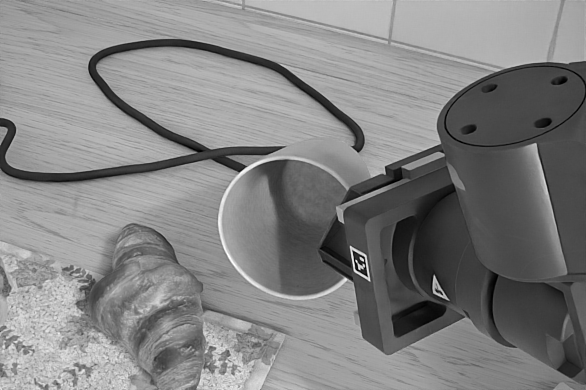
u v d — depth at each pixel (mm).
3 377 636
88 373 643
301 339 680
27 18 952
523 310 396
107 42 927
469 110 372
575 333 381
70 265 712
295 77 888
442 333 689
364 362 668
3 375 637
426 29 929
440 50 938
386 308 460
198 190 784
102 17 958
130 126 838
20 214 754
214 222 759
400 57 932
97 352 656
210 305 698
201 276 717
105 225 750
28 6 968
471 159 351
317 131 845
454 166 364
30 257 715
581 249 355
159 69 899
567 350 393
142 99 865
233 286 712
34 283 697
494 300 411
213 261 729
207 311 688
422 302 489
